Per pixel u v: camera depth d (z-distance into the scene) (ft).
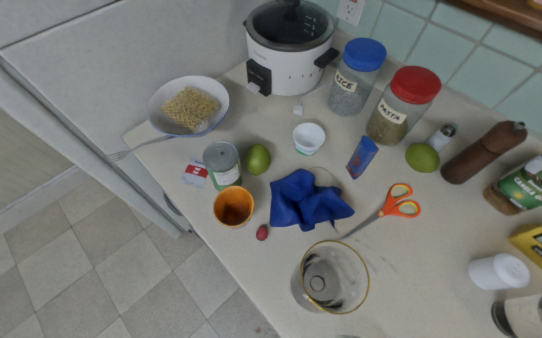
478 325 1.390
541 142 1.638
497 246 1.598
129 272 4.352
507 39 1.502
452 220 1.687
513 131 1.377
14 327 3.975
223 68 2.501
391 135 1.897
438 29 1.731
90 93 1.775
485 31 1.554
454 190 1.795
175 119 1.862
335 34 2.292
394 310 1.433
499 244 1.604
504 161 1.875
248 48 2.058
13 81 1.453
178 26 1.904
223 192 1.615
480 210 1.718
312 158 1.950
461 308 1.432
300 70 1.966
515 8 1.254
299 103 2.174
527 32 1.397
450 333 1.374
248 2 2.202
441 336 1.368
